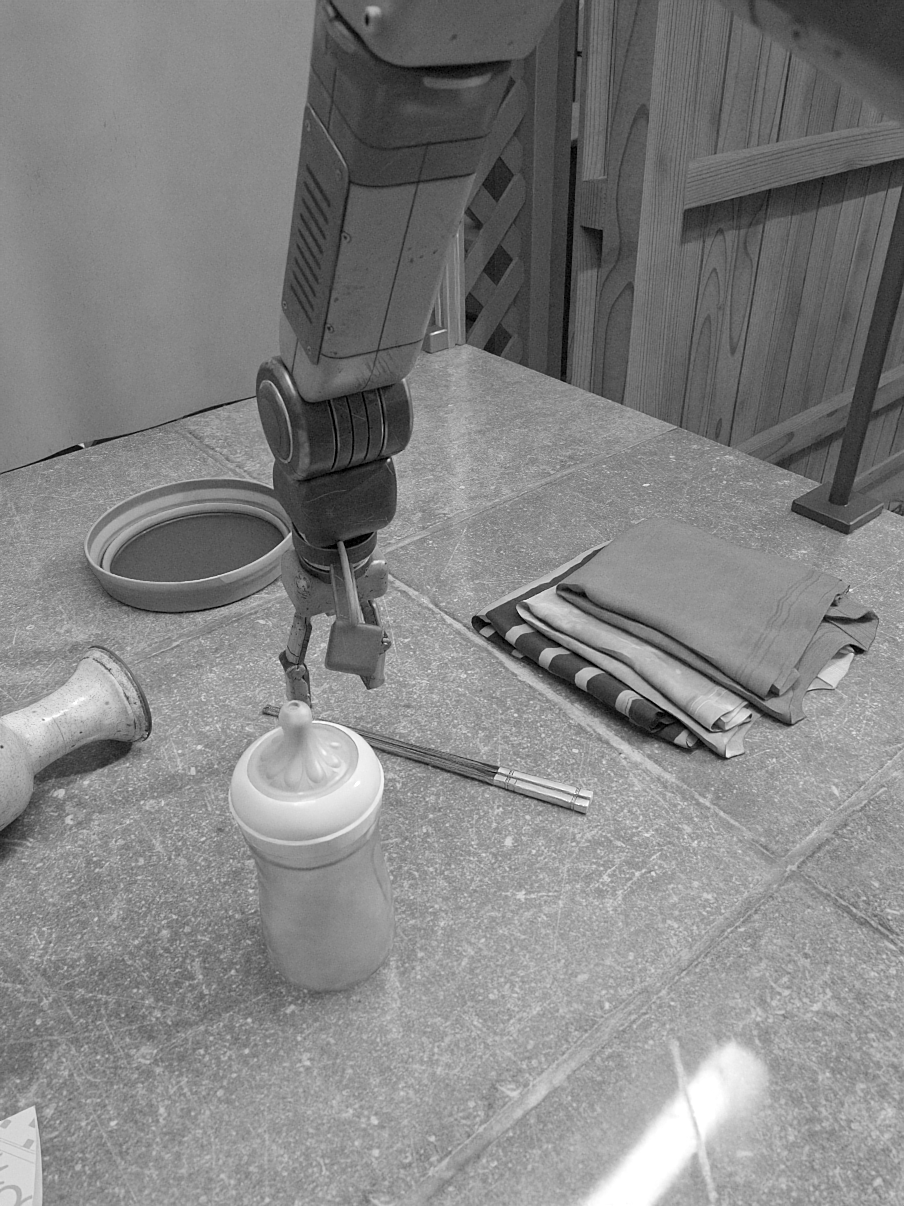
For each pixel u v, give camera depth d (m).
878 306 0.729
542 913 0.495
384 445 0.430
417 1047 0.434
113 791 0.575
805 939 0.477
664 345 1.607
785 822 0.543
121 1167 0.392
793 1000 0.449
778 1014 0.443
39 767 0.545
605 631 0.667
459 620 0.718
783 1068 0.421
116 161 0.888
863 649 0.668
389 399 0.417
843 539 0.805
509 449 0.967
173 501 0.853
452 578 0.767
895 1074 0.417
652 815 0.550
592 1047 0.432
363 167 0.287
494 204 1.370
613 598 0.672
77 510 0.879
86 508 0.882
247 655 0.687
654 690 0.617
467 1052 0.432
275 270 1.052
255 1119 0.408
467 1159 0.392
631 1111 0.407
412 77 0.260
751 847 0.528
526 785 0.563
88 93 0.845
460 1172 0.388
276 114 0.972
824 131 1.854
